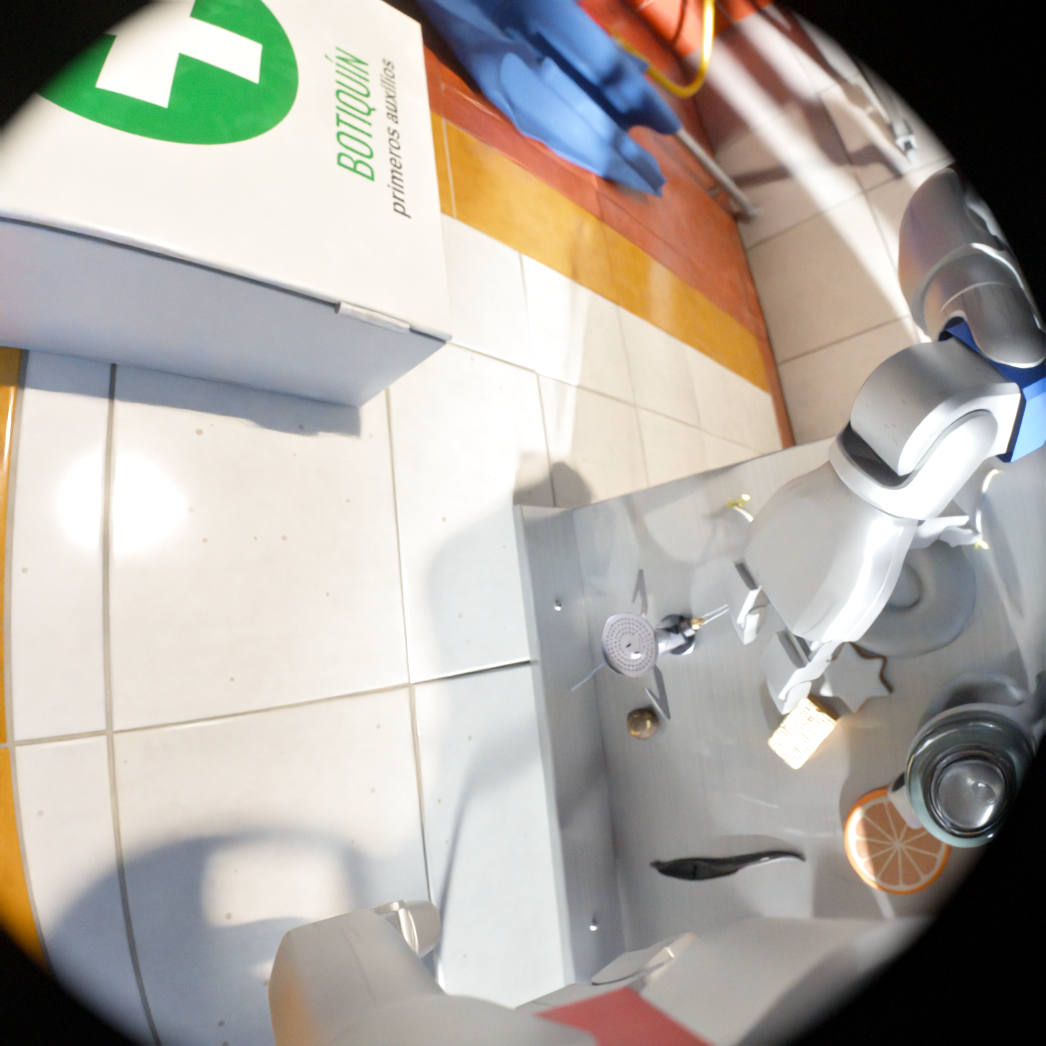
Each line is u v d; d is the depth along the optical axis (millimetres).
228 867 296
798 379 1196
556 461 580
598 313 707
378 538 411
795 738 370
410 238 323
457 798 411
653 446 731
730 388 985
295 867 321
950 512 255
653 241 894
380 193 314
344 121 306
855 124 1060
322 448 395
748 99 1262
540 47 714
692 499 457
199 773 298
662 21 1276
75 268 222
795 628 273
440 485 464
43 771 247
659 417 761
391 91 340
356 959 112
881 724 339
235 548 339
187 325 282
